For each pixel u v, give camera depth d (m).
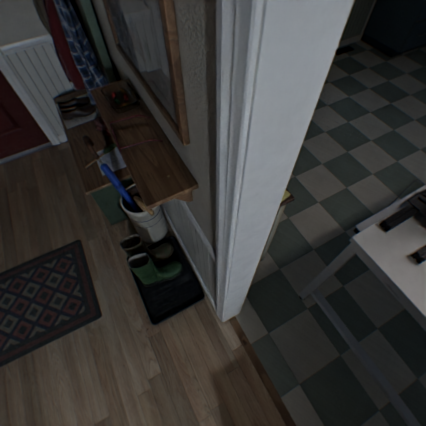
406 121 2.637
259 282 1.811
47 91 2.197
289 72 0.322
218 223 0.677
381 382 1.305
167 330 1.663
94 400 1.477
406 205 1.101
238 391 1.484
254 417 1.420
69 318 1.711
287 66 0.313
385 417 1.402
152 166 0.799
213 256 0.976
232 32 0.290
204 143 0.567
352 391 1.469
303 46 0.301
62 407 1.463
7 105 2.132
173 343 1.623
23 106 2.195
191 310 1.724
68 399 1.483
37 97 2.195
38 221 2.114
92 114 2.086
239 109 0.351
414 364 1.529
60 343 1.637
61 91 2.249
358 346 1.393
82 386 1.514
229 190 0.519
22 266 1.910
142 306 1.745
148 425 1.413
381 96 2.859
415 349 1.570
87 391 1.501
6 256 1.959
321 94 2.898
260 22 0.260
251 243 0.750
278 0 0.245
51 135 2.485
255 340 1.620
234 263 0.817
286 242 1.964
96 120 1.995
